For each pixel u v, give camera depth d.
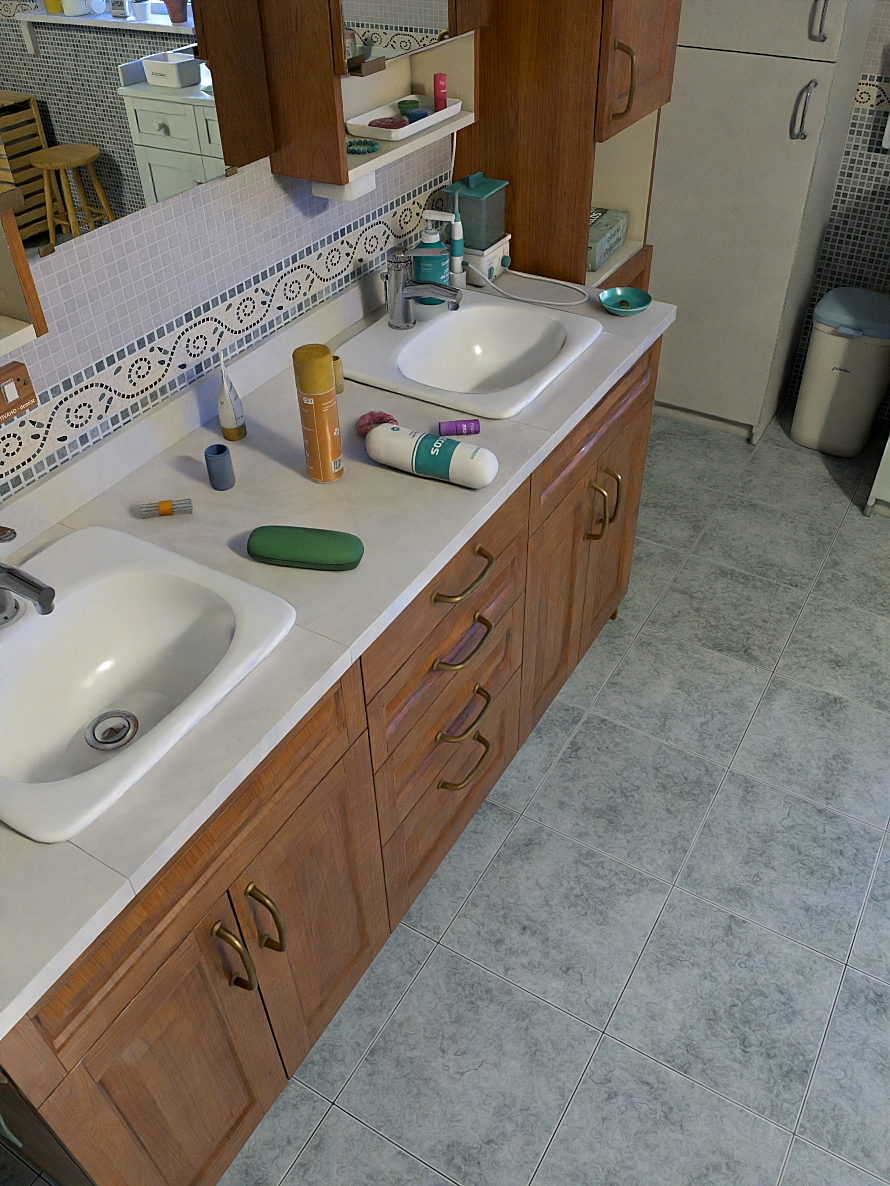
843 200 2.868
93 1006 0.972
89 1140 1.042
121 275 1.341
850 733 2.145
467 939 1.783
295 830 1.235
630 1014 1.665
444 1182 1.465
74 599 1.227
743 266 2.739
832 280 3.023
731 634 2.402
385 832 1.509
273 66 1.415
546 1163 1.483
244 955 1.133
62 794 0.973
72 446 1.367
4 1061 0.870
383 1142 1.512
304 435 1.386
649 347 1.885
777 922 1.793
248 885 1.170
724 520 2.770
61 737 1.203
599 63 1.724
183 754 1.035
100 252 1.296
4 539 1.043
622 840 1.943
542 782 2.061
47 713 1.210
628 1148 1.497
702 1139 1.504
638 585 2.555
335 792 1.302
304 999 1.464
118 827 0.963
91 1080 1.007
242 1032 1.293
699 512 2.802
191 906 1.072
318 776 1.242
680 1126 1.520
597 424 1.763
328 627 1.186
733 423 3.103
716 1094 1.557
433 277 1.823
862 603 2.481
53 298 1.255
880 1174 1.454
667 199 2.742
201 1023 1.191
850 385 2.851
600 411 1.765
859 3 2.347
